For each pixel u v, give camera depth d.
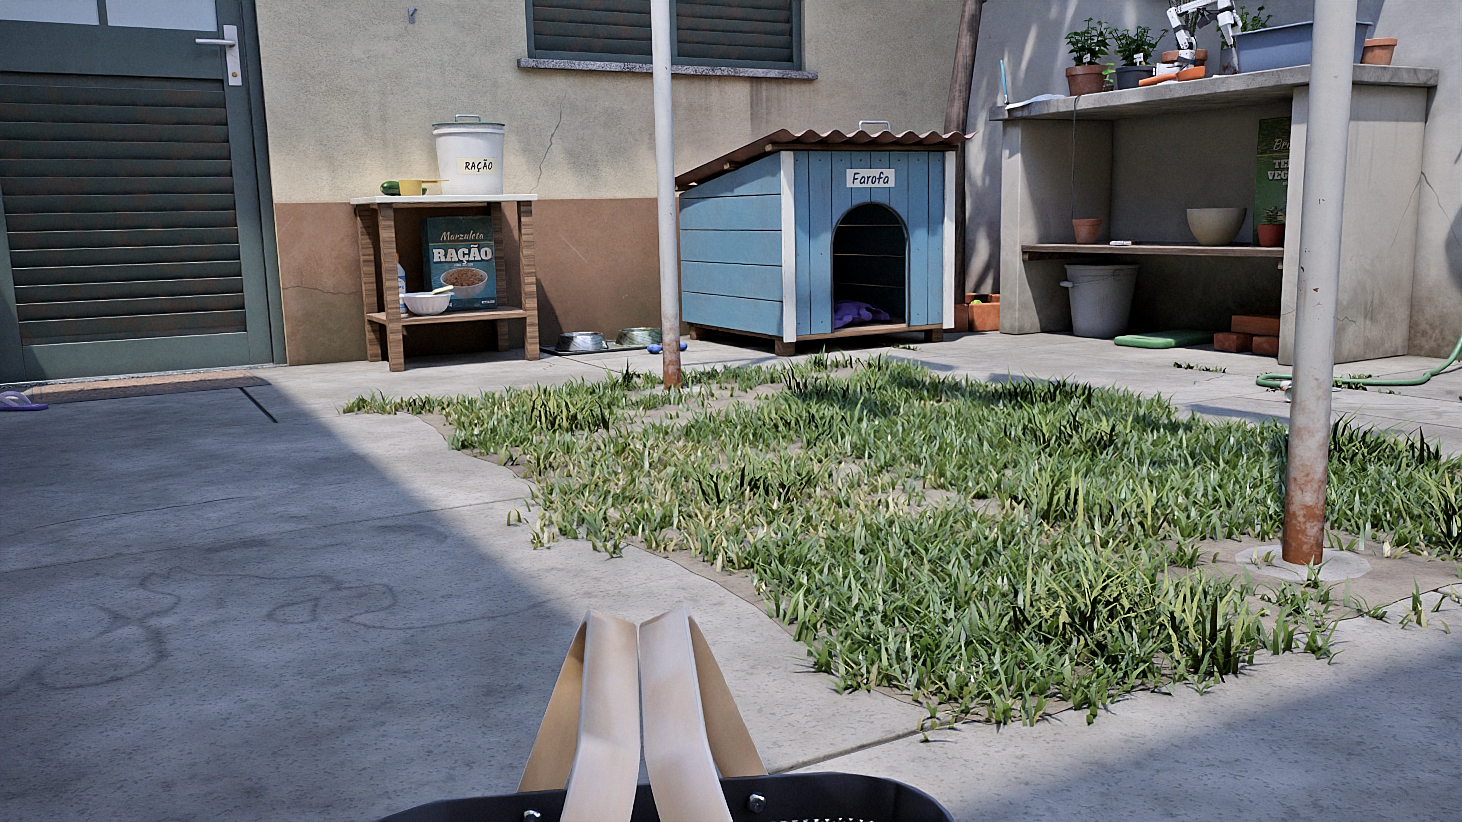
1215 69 4.127
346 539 1.818
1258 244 3.779
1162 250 3.825
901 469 2.147
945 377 3.115
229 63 3.846
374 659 1.319
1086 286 4.262
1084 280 4.261
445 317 3.850
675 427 2.695
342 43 3.966
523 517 1.924
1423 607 1.412
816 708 1.161
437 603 1.505
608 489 2.082
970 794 0.986
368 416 2.953
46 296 3.698
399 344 3.789
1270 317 3.740
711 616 1.432
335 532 1.860
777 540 1.645
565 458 2.293
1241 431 2.362
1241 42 3.488
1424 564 1.571
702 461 2.320
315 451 2.520
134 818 0.981
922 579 1.483
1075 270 4.283
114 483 2.255
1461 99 3.421
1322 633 1.334
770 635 1.363
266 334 4.014
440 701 1.200
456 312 4.020
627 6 4.497
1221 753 1.051
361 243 4.008
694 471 2.155
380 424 2.833
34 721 1.179
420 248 4.169
